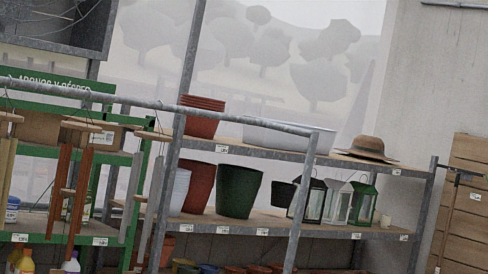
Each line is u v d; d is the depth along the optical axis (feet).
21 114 11.556
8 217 11.704
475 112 16.554
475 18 16.752
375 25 17.886
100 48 13.074
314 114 17.122
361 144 16.314
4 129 11.283
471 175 16.294
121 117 12.131
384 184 18.045
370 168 15.489
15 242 11.908
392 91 18.143
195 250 15.241
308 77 16.840
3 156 6.260
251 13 15.600
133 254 13.626
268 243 16.413
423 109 17.498
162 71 14.524
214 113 7.706
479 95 16.522
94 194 13.458
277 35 16.114
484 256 15.884
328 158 14.706
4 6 12.088
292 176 17.012
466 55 16.836
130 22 13.935
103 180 14.110
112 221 13.965
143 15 14.081
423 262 17.087
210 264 15.531
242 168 14.879
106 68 13.784
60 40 13.682
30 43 12.200
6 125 11.294
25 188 13.166
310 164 7.620
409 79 17.840
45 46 12.372
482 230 15.985
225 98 15.536
